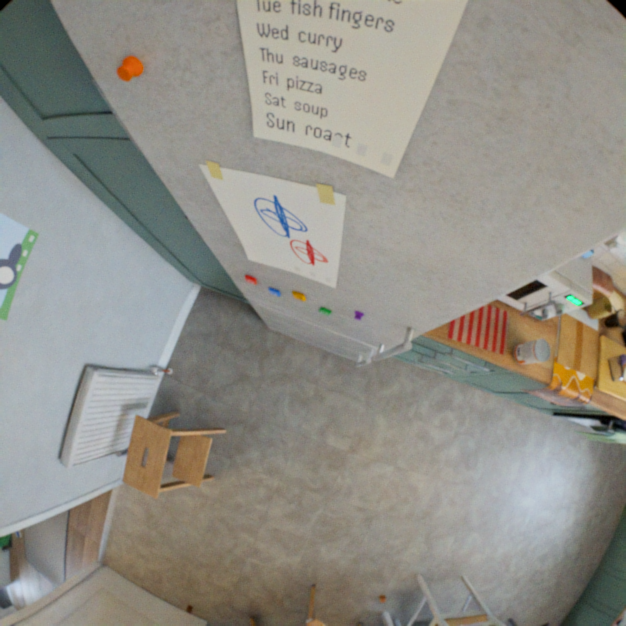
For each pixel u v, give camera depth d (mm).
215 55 163
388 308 603
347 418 1646
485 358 830
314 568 1421
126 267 1088
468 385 1531
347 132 211
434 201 253
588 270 610
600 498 1407
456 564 1392
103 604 976
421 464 1573
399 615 1304
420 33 108
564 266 611
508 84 113
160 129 273
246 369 1713
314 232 410
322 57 148
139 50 158
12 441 637
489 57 103
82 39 133
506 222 230
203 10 120
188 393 1678
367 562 1426
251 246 550
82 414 946
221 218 473
